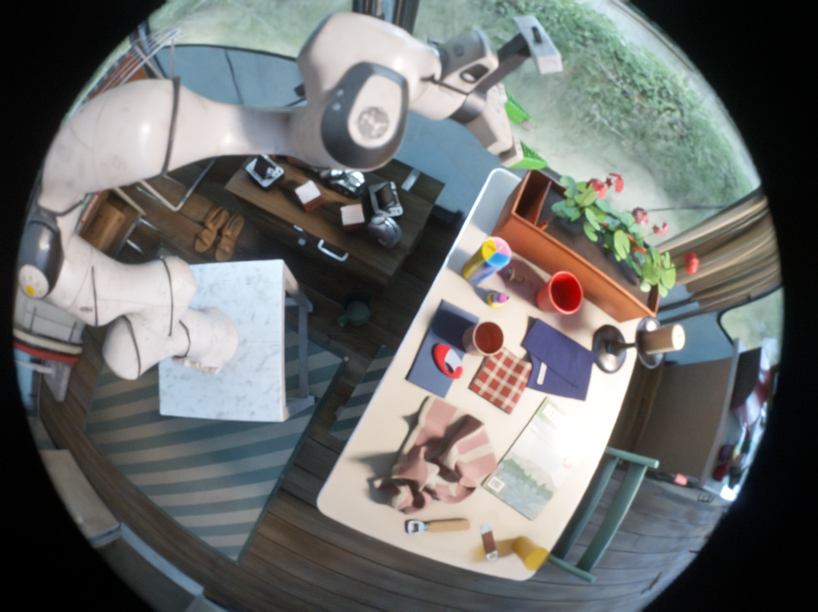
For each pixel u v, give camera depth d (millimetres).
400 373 788
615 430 1290
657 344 639
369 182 1184
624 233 663
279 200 1135
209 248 1513
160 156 219
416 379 786
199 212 1542
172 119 208
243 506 1292
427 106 323
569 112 2551
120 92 155
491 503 746
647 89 1722
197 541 1215
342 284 1551
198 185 1571
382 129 282
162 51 1012
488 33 2399
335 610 1216
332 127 269
